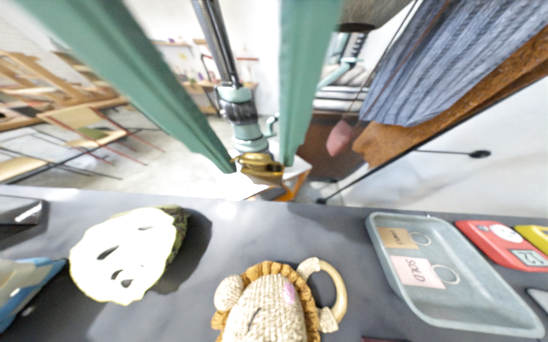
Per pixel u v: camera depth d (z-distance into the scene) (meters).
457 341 0.102
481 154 0.373
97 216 0.170
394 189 0.656
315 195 1.227
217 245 0.149
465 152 0.374
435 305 0.111
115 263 0.104
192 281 0.124
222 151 0.068
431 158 0.503
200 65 2.217
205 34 0.160
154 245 0.115
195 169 1.453
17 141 1.763
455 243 0.147
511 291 0.110
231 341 0.072
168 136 2.052
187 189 1.223
